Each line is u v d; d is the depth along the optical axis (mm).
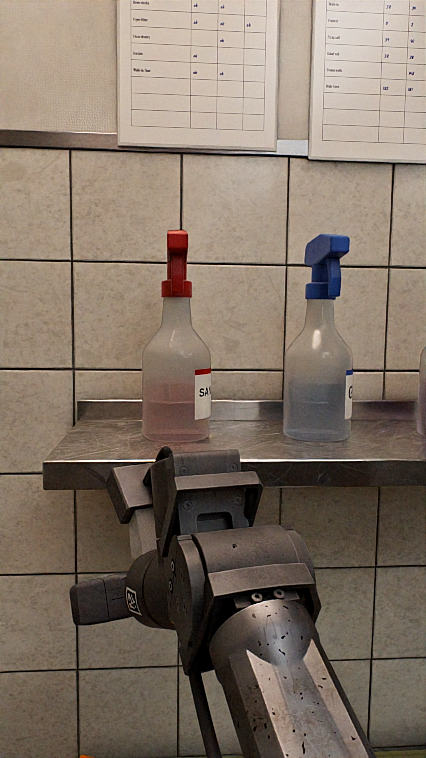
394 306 842
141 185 796
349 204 821
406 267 841
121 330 815
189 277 815
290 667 257
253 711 242
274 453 627
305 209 817
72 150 784
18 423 818
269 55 785
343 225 823
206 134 789
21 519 833
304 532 869
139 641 868
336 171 814
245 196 808
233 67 783
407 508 877
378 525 878
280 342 835
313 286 691
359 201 821
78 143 781
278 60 787
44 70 770
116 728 880
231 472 375
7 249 791
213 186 803
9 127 774
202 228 808
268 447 656
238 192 807
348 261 829
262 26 780
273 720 235
